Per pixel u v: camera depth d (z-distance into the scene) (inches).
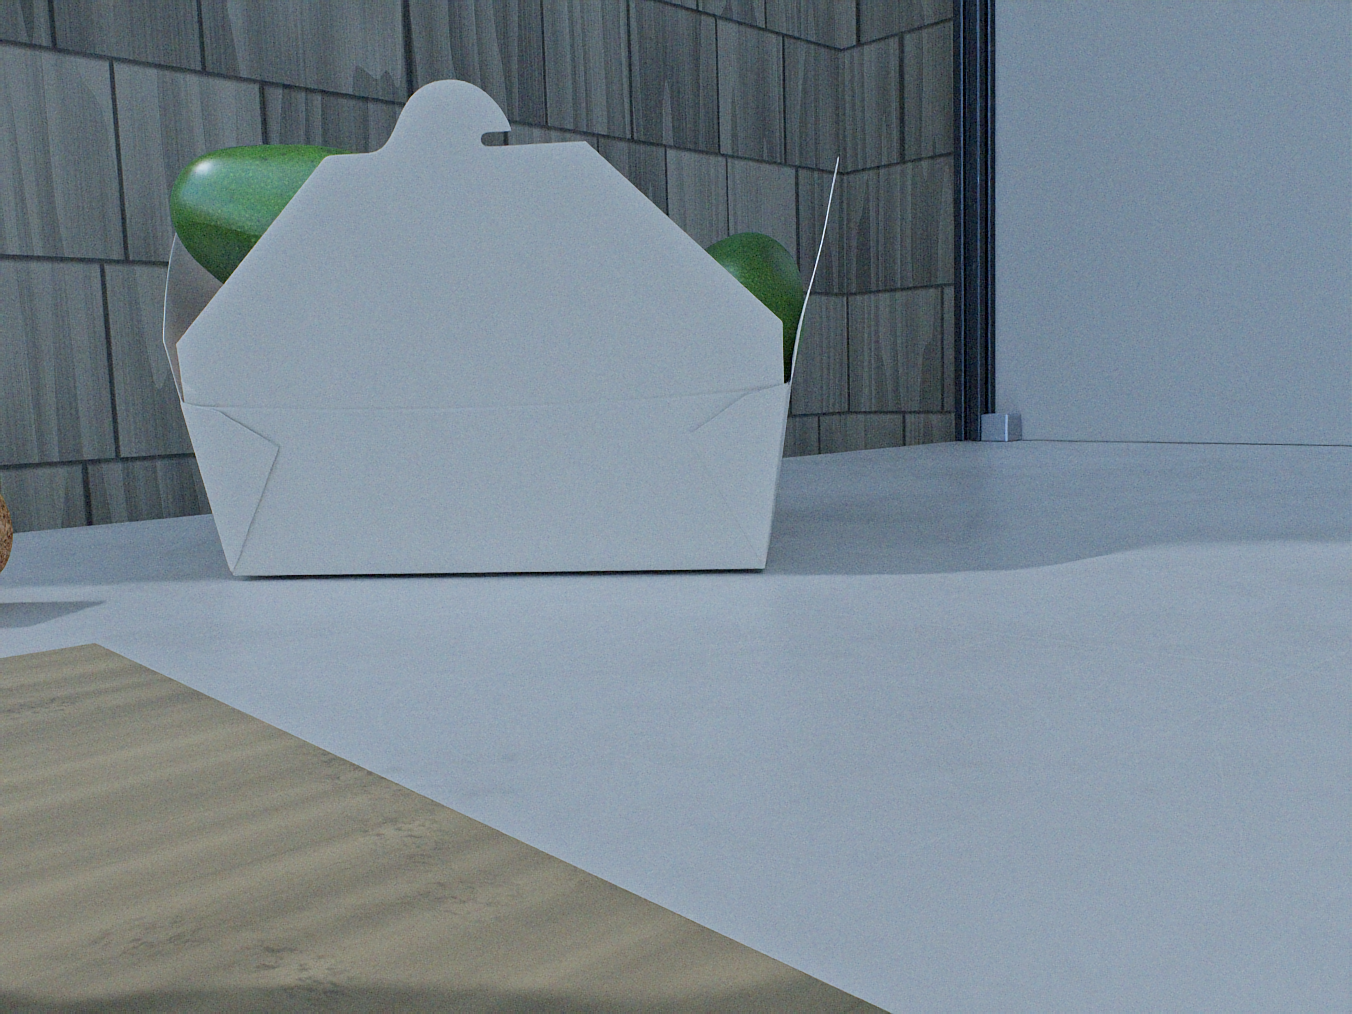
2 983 4.32
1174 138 40.30
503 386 15.97
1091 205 42.75
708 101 46.42
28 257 30.10
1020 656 11.12
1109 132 41.98
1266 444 39.08
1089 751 8.29
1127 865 6.37
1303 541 17.70
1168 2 40.00
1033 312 44.89
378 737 9.17
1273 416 38.80
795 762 8.26
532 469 16.23
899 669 10.77
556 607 14.31
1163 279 41.06
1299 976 5.16
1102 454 36.95
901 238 50.53
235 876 5.22
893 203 50.64
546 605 14.46
